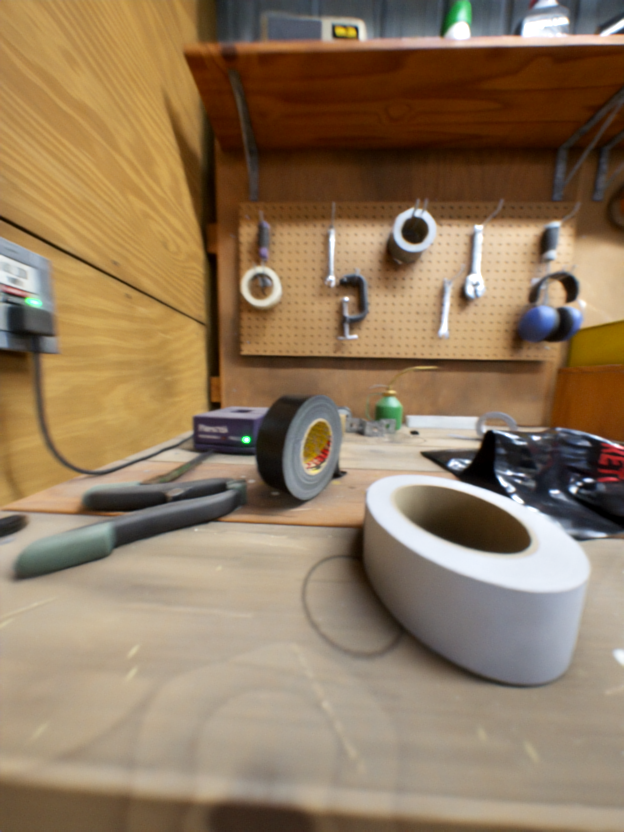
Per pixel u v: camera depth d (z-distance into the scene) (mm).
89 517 208
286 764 76
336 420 279
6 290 222
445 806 69
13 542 174
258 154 663
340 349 697
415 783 73
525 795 71
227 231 691
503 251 647
